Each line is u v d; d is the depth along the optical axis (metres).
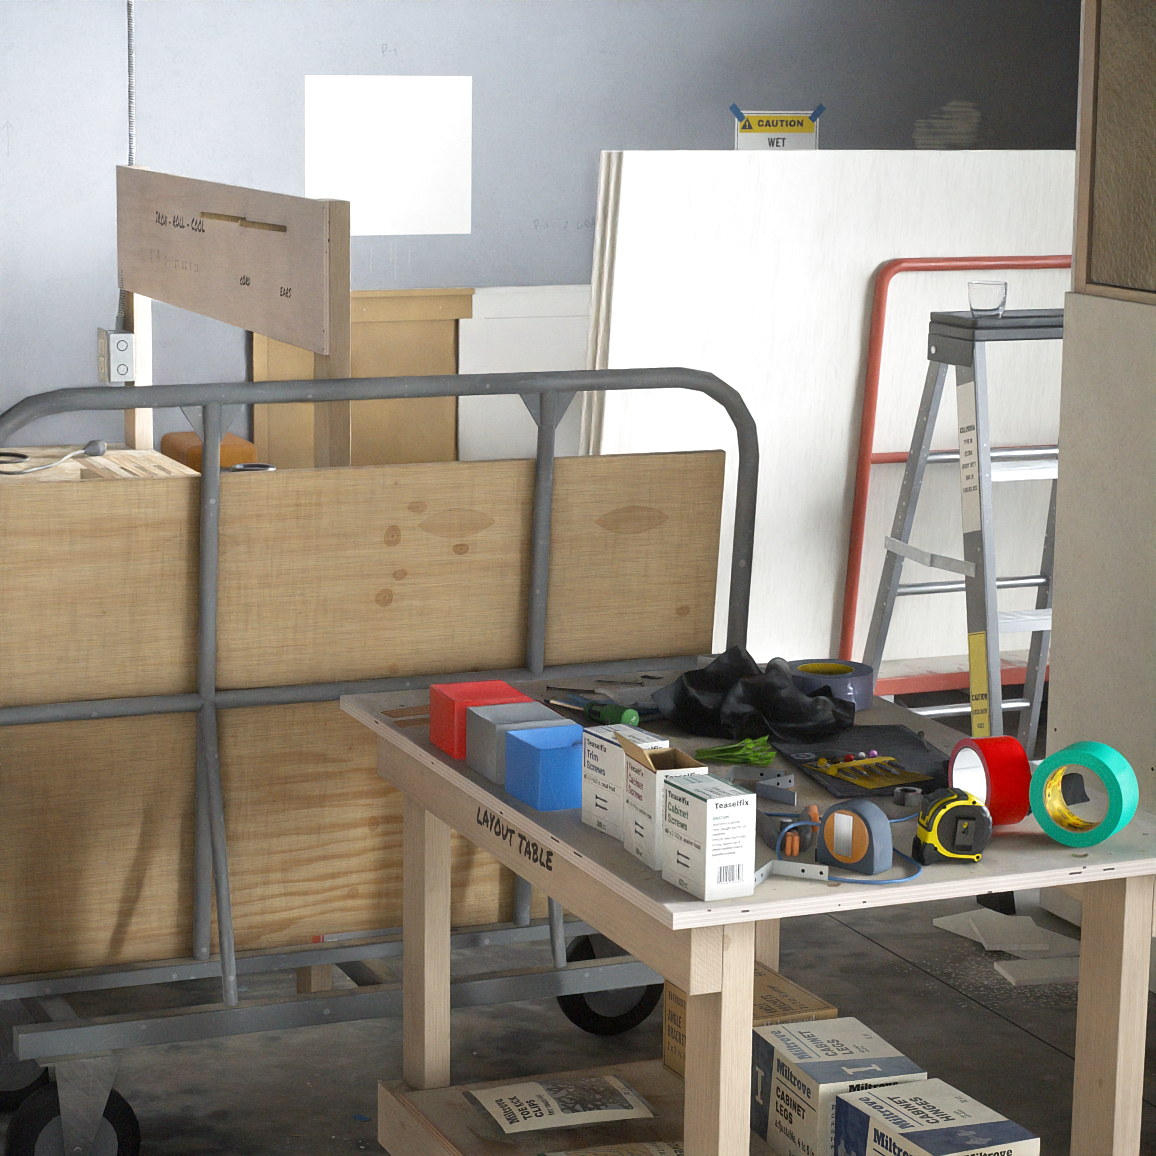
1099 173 5.537
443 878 4.040
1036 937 5.608
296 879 4.549
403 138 8.420
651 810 3.236
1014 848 3.339
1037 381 6.937
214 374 8.322
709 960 3.150
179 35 8.120
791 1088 3.804
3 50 7.940
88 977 4.411
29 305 8.085
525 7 8.496
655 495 4.602
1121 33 5.440
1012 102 9.168
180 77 8.141
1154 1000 5.322
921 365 6.801
